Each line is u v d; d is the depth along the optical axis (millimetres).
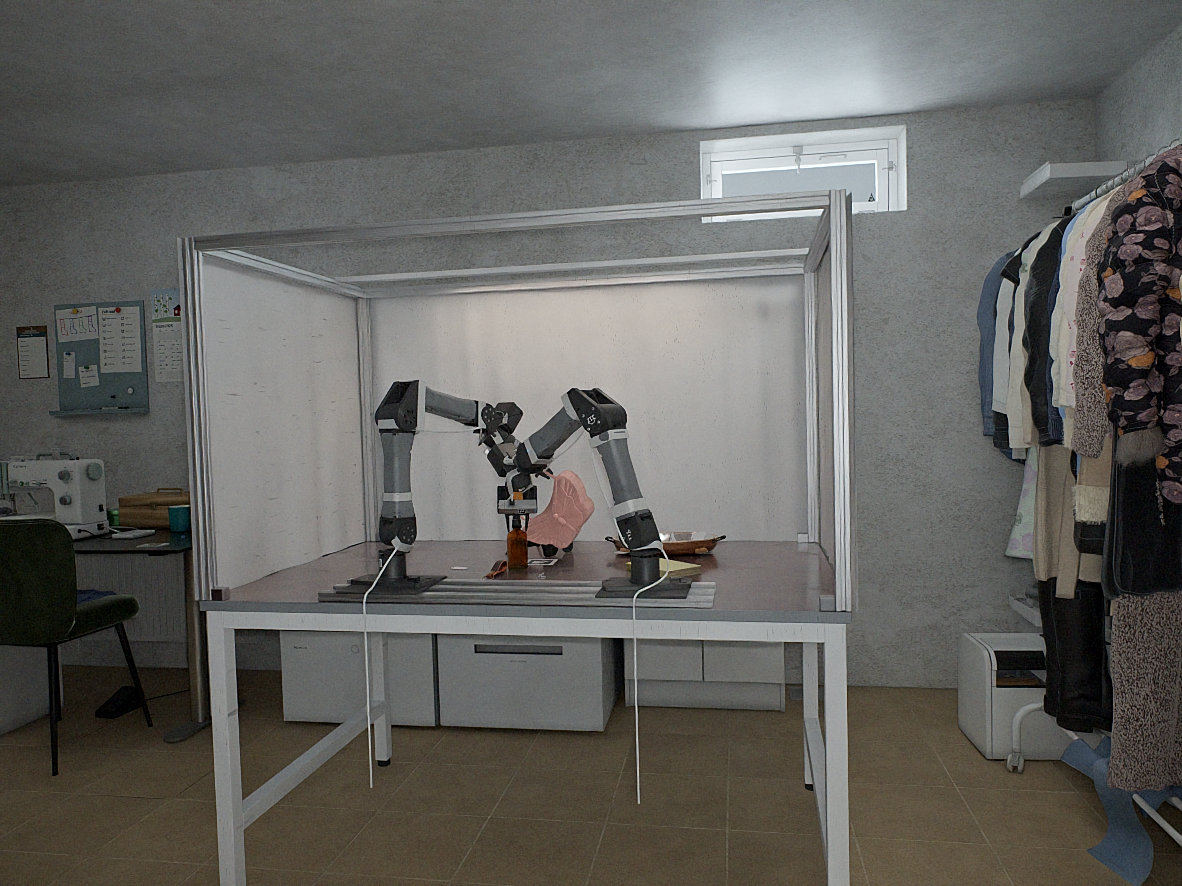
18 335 3978
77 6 2271
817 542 2490
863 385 3362
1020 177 3229
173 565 3804
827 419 2163
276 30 2443
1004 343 2480
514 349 2676
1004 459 3289
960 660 2911
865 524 3388
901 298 3322
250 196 3758
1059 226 2148
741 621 1697
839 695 1677
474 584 1957
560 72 2802
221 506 2021
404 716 3083
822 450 2382
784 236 3384
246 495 2119
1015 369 2316
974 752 2751
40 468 3121
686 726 3043
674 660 3201
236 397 2088
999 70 2887
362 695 3107
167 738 3017
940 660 3366
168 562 3807
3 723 3150
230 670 1952
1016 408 2321
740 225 3411
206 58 2619
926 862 2102
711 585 1853
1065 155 3199
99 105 2981
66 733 3142
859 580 3403
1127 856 2047
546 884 2051
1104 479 1932
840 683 1675
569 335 2638
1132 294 1668
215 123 3193
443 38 2525
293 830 2354
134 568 3837
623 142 3472
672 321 2576
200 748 2963
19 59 2589
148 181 3837
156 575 3820
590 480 2644
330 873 2128
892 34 2582
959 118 3254
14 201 3956
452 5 2323
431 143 3497
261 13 2339
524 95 2996
